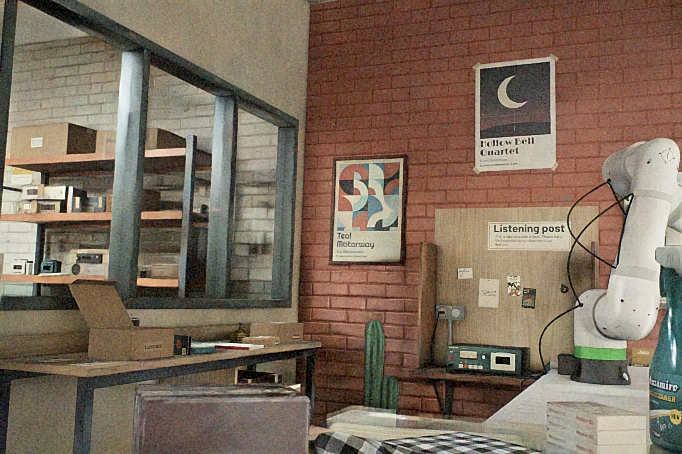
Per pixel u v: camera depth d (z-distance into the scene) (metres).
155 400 0.452
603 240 3.517
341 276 4.054
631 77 3.543
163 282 3.930
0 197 2.212
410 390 3.828
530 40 3.761
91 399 2.054
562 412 0.910
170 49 3.029
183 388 0.505
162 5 2.980
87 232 4.833
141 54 2.861
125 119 2.859
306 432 0.481
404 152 3.983
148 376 2.295
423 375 3.380
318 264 4.120
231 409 0.466
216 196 3.474
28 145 4.526
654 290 1.724
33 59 5.194
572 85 3.654
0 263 0.319
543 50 3.729
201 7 3.245
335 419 1.104
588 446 0.853
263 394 0.491
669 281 0.942
